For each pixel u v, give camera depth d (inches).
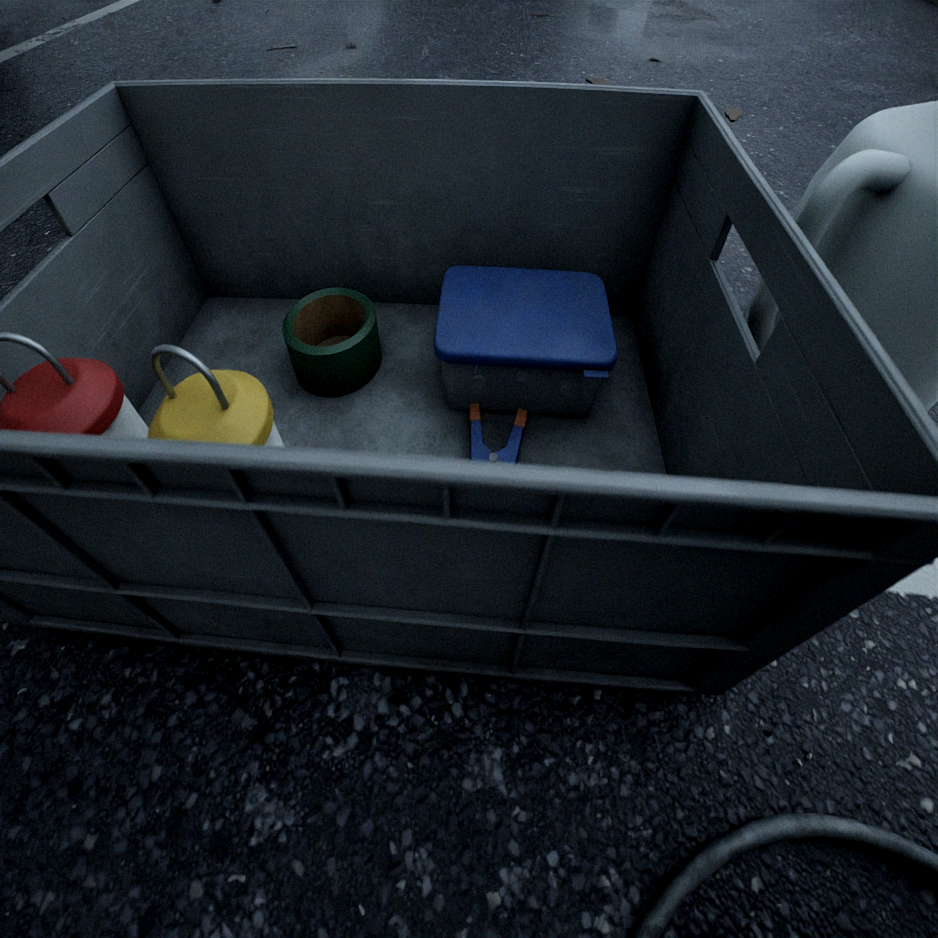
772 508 6.01
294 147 17.19
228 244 20.37
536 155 16.76
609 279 20.16
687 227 15.33
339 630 11.74
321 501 7.23
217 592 10.51
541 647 11.37
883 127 11.04
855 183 9.94
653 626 9.82
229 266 21.19
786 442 9.80
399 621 10.22
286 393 18.71
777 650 9.67
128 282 17.25
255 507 7.21
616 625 9.95
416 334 20.70
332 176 17.88
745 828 10.67
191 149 17.48
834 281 8.77
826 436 8.61
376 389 18.79
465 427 17.64
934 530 6.02
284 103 16.11
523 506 6.95
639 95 15.10
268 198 18.72
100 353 16.14
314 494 7.22
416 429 17.60
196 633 13.07
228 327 21.14
